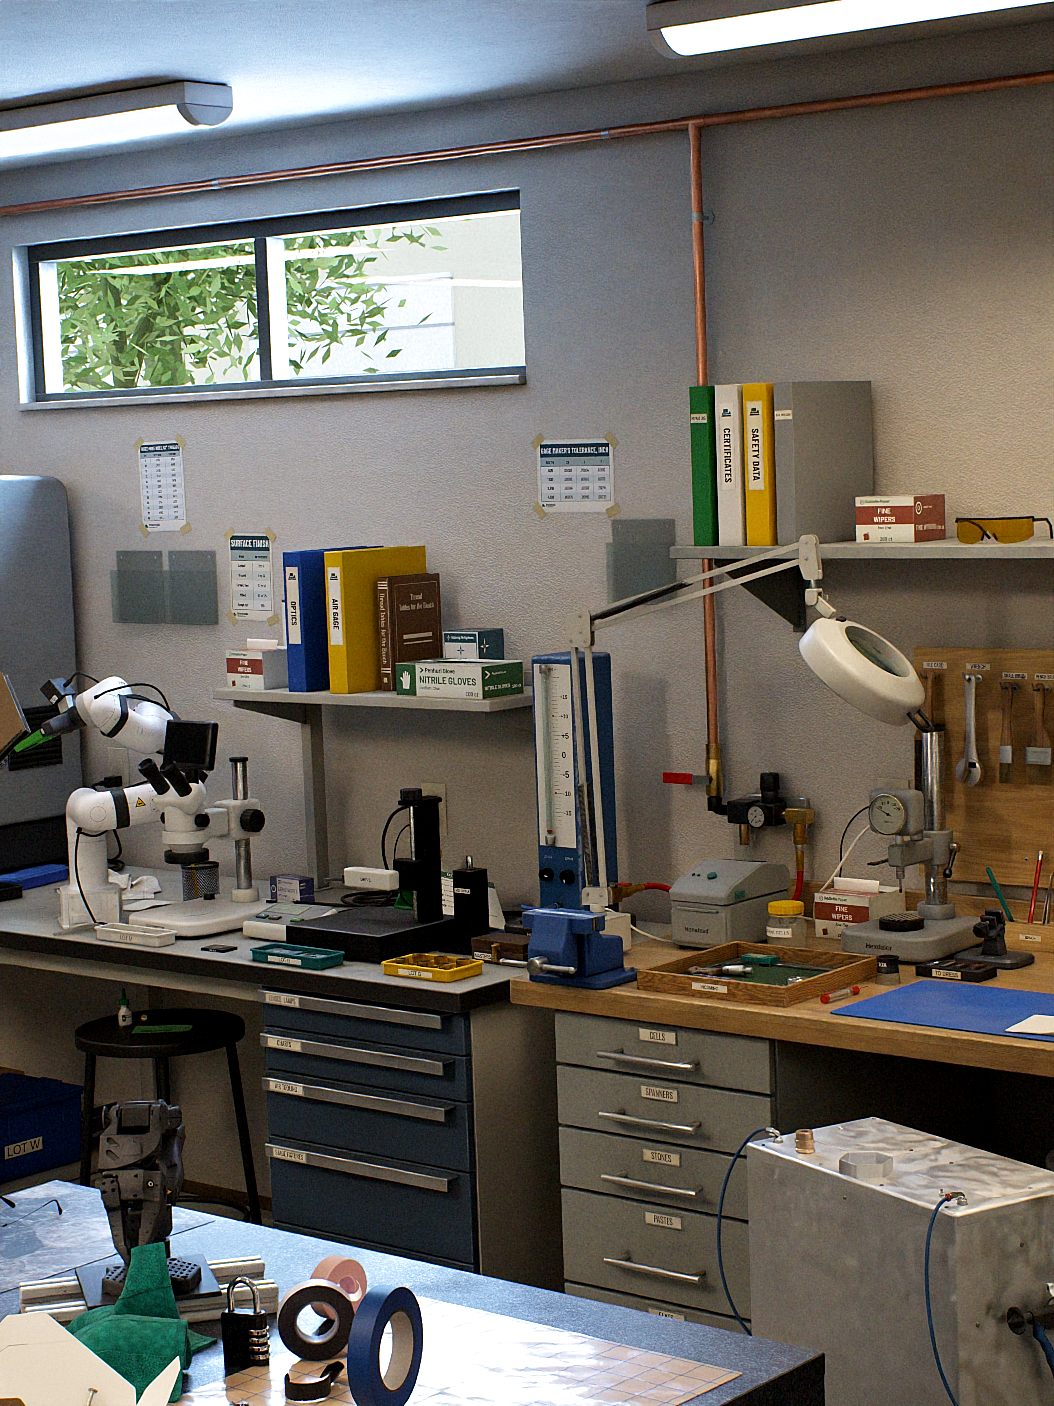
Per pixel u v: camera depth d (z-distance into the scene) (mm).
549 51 4838
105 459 6372
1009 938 4804
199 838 5471
